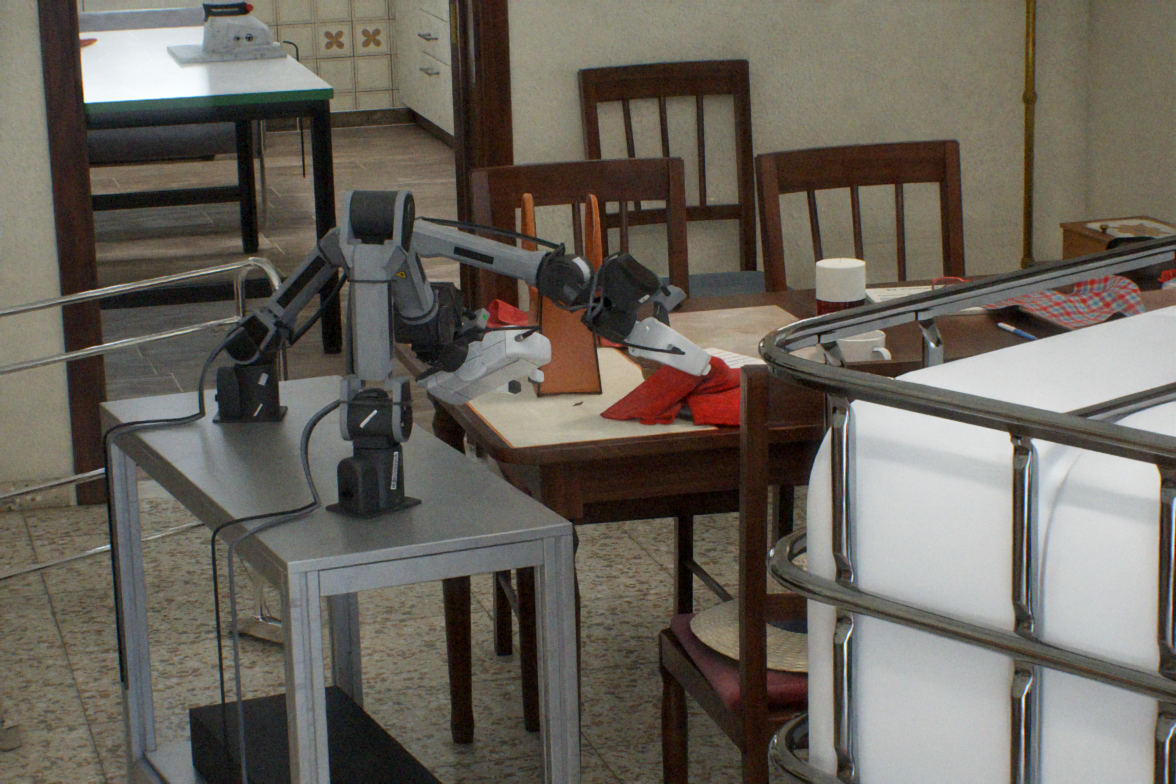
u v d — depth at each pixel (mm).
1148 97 6608
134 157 9508
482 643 5552
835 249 6865
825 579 2827
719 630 4085
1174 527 2501
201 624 5709
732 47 6678
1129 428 2504
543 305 4360
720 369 4217
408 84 11734
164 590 5930
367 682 5354
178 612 5787
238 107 7735
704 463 4225
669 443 4132
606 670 5383
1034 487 2618
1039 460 2674
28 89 6311
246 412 4363
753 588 3839
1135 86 6667
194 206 10262
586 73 6548
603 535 6224
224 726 3898
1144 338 2982
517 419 4252
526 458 4089
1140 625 2577
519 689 5295
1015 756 2687
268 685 5353
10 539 6314
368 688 5322
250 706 4533
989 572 2698
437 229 4199
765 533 3808
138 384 7680
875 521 2796
